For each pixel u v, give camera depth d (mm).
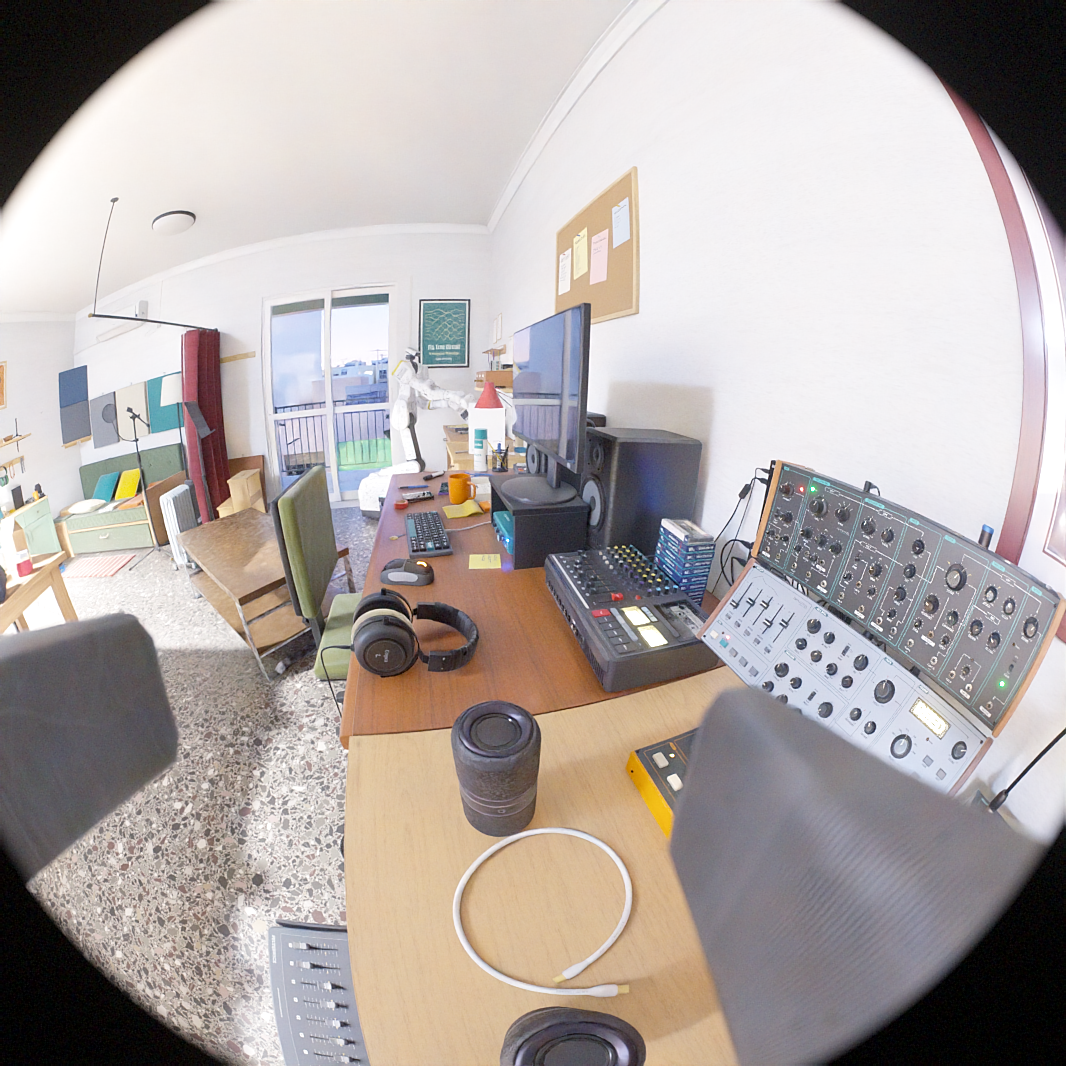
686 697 534
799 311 535
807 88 232
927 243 229
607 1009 139
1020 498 187
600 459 853
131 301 2169
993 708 132
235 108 643
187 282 2393
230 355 2884
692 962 173
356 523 3235
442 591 823
